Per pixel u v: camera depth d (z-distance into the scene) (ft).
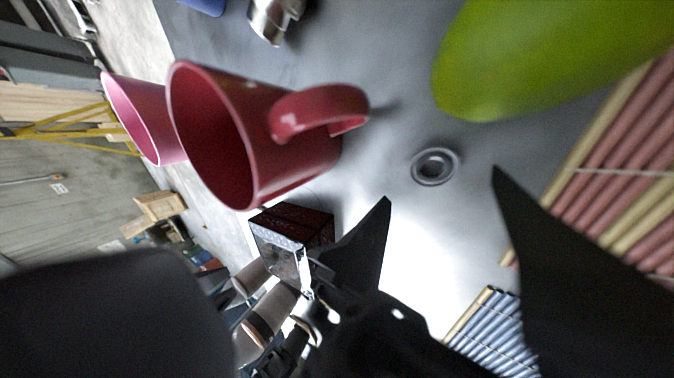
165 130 0.398
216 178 0.372
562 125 0.250
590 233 0.278
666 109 0.200
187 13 0.556
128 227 9.877
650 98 0.202
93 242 11.292
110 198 11.577
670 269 0.250
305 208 0.667
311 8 0.358
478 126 0.300
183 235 15.829
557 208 0.286
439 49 0.213
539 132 0.265
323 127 0.361
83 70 6.757
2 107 8.026
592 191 0.257
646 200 0.235
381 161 0.424
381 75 0.344
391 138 0.387
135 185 12.520
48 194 9.539
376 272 0.374
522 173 0.296
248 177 0.431
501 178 0.201
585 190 0.262
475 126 0.302
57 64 6.264
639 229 0.249
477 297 0.446
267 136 0.228
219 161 0.386
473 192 0.348
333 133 0.384
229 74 0.219
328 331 0.193
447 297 0.501
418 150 0.368
